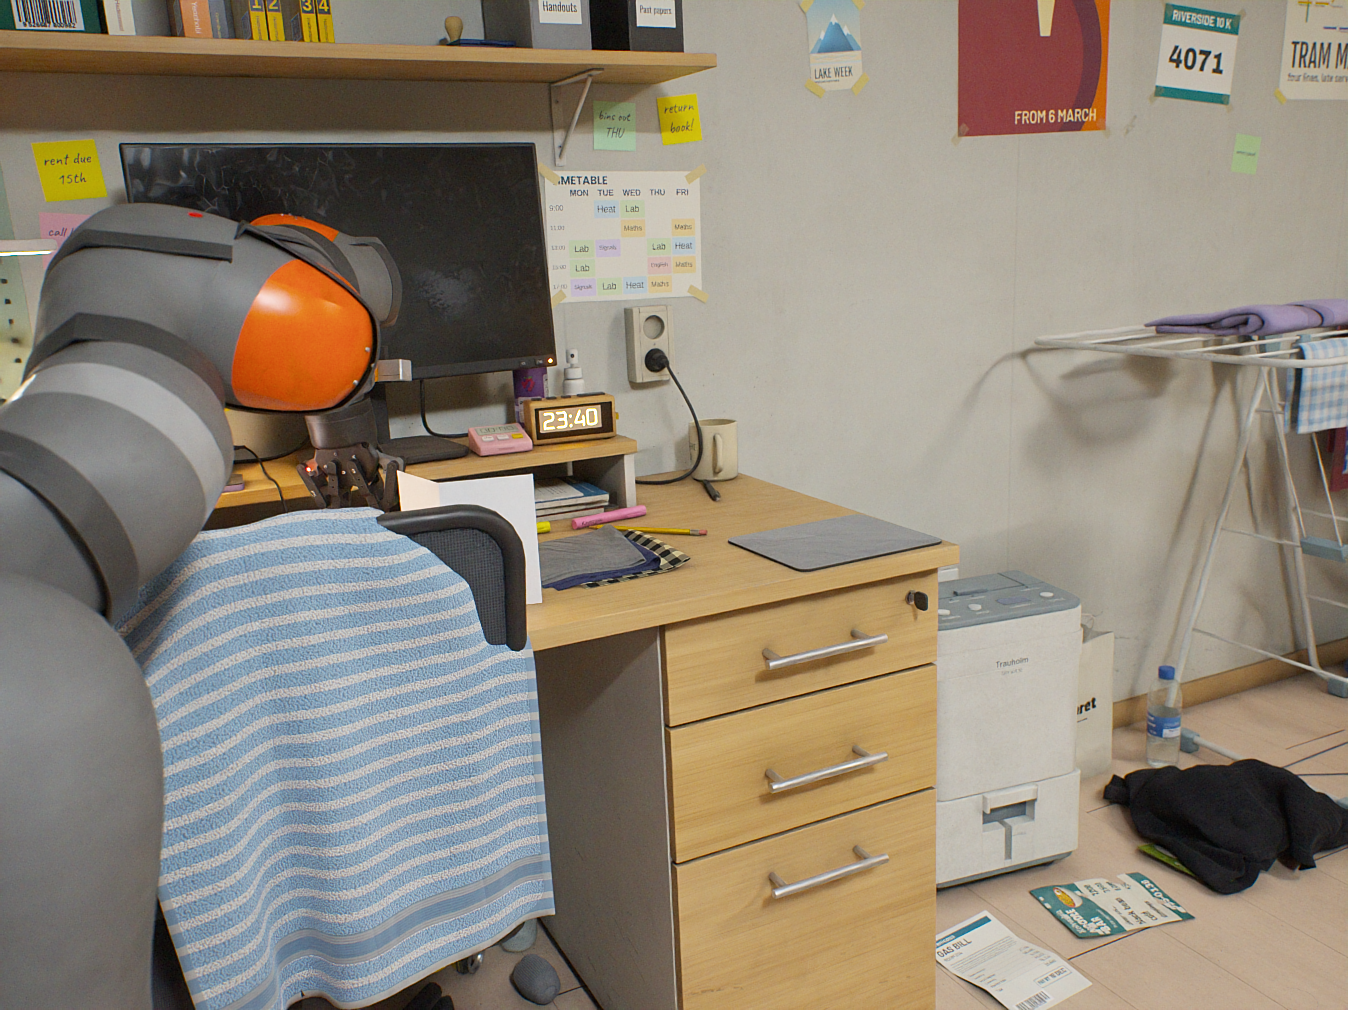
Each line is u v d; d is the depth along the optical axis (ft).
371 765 3.545
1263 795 6.853
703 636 4.479
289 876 3.538
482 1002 5.891
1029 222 7.400
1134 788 7.393
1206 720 8.706
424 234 5.305
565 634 4.115
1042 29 7.151
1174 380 8.244
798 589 4.527
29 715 1.771
